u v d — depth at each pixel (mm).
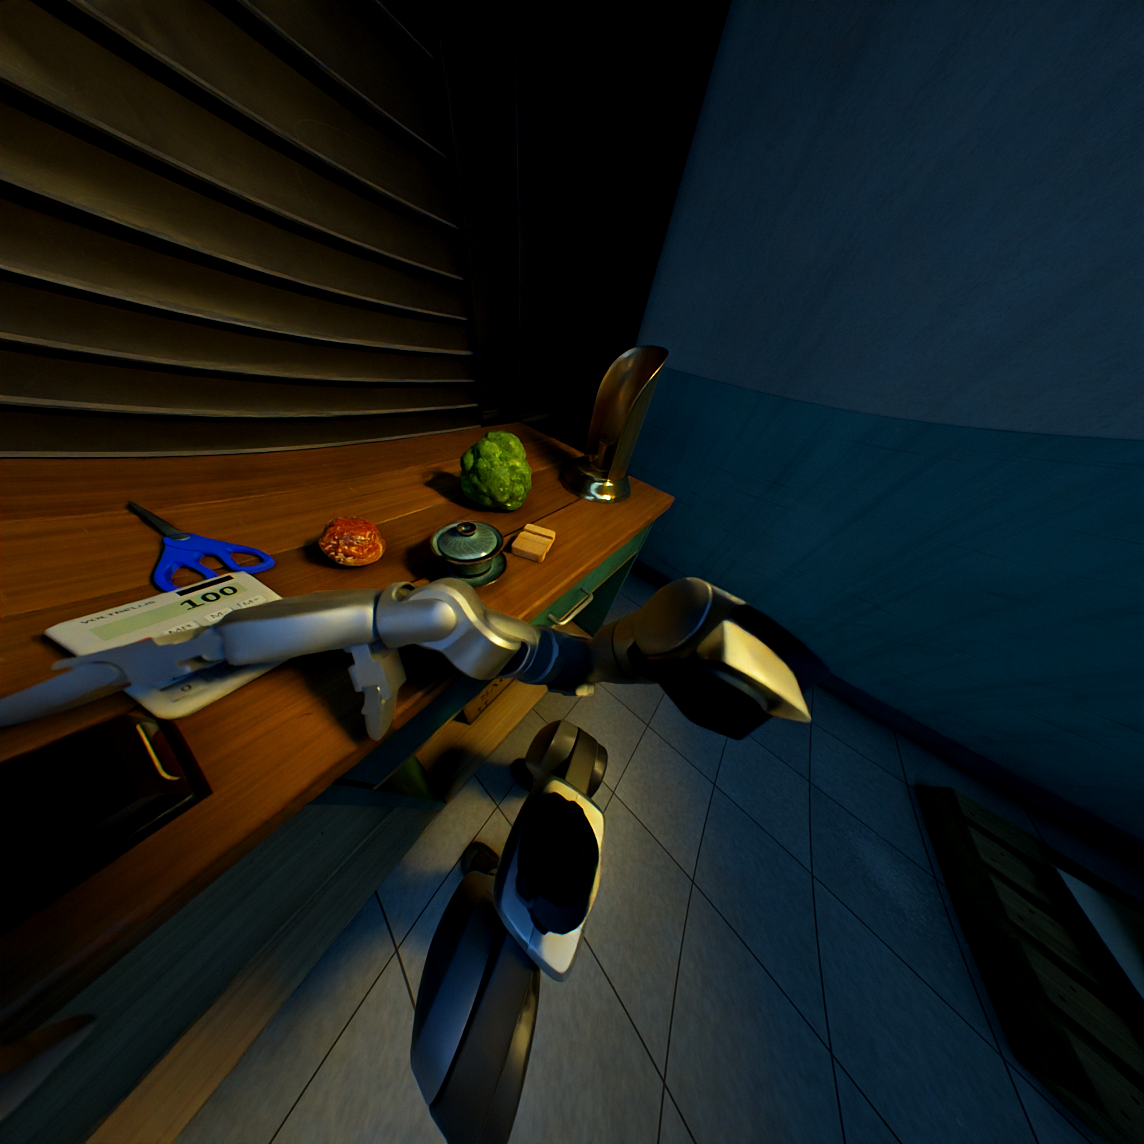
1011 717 1127
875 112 769
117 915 193
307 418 632
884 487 974
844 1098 755
